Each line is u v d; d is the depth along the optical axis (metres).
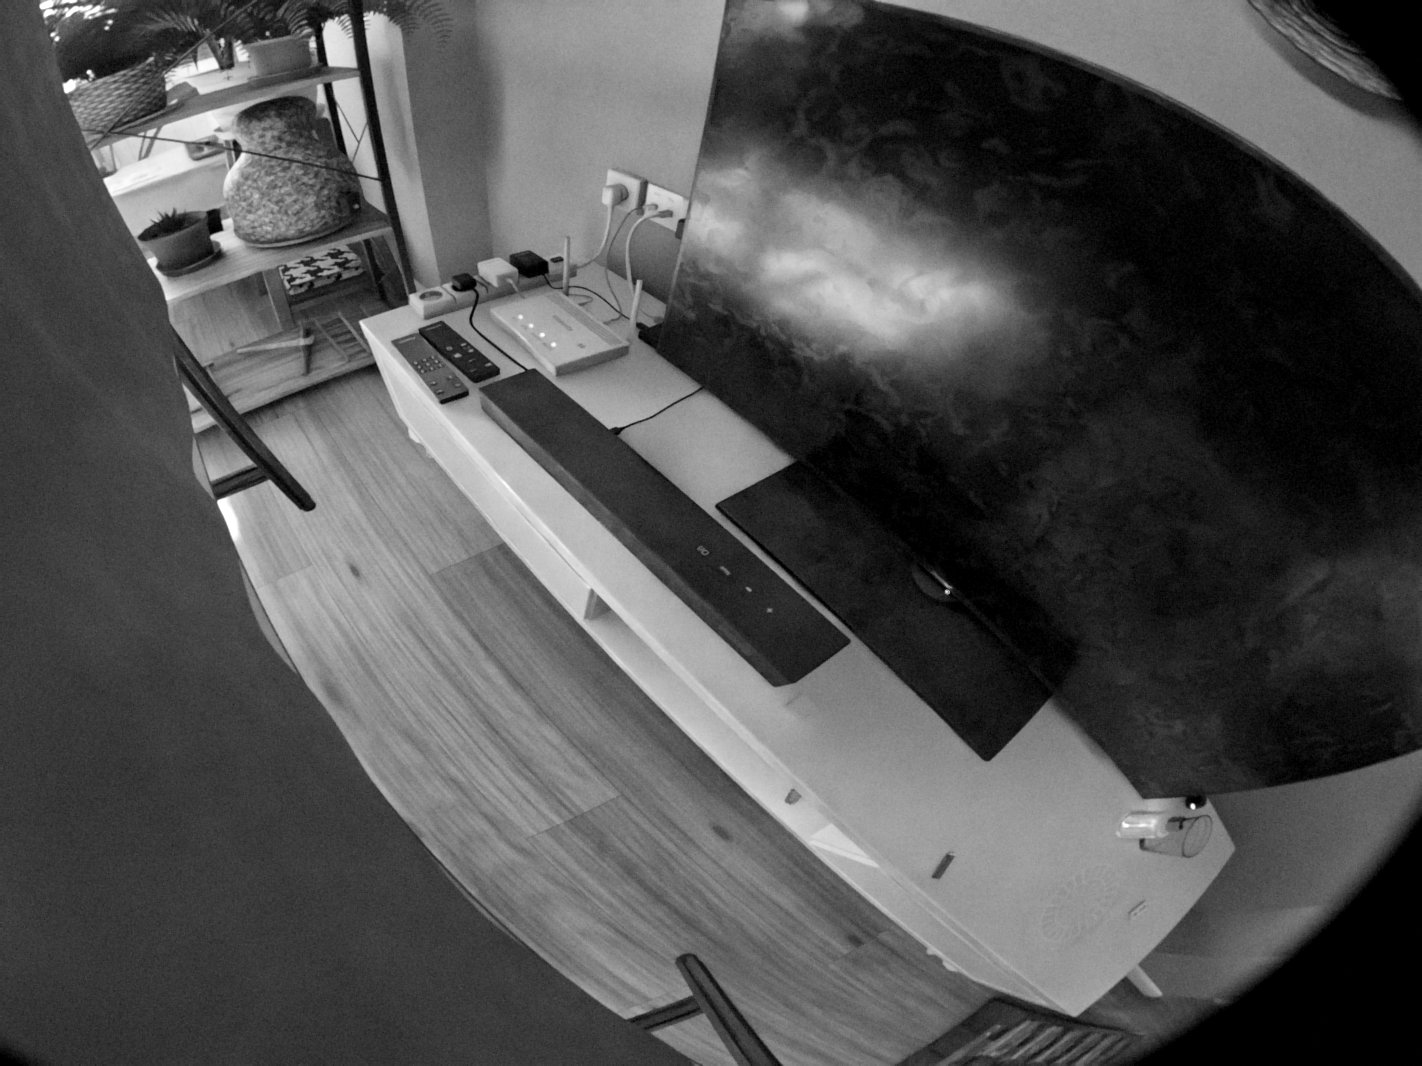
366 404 1.365
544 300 0.887
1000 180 0.273
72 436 0.205
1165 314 0.231
